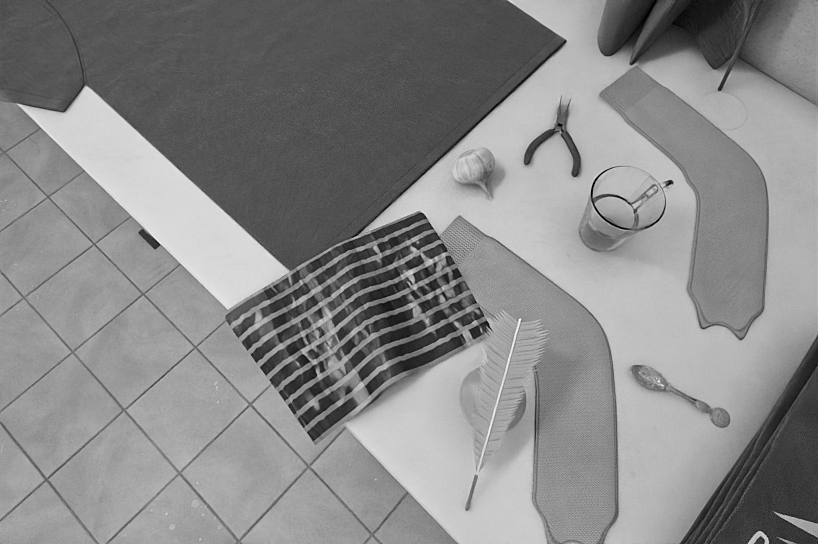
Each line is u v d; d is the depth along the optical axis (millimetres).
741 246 781
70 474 1412
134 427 1455
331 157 823
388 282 750
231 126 839
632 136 852
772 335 740
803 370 681
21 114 1804
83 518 1376
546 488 658
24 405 1471
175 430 1454
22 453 1428
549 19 936
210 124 839
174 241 772
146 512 1383
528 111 866
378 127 844
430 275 753
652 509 658
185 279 1607
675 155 836
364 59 892
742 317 741
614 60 906
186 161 814
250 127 839
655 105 868
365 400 682
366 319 711
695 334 738
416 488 661
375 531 1377
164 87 862
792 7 815
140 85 862
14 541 1357
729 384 714
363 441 679
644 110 865
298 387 702
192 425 1459
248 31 907
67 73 867
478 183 795
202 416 1468
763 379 718
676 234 792
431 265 756
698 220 796
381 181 809
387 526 1380
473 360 718
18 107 1814
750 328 742
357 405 685
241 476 1416
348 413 686
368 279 742
